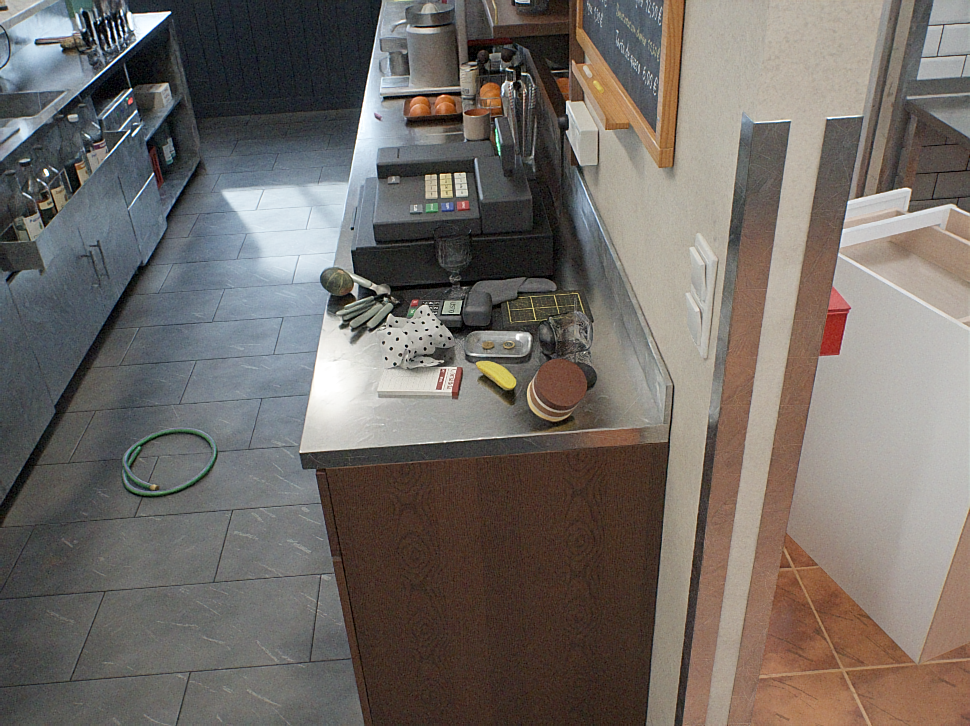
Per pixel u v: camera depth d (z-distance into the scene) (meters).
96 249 3.550
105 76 3.778
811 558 2.449
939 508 1.951
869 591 2.248
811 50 0.941
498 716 1.872
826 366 2.196
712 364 1.215
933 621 2.063
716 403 1.203
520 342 1.718
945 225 2.282
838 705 2.059
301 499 2.754
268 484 2.822
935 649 2.139
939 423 1.892
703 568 1.353
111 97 3.996
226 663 2.241
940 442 1.902
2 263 2.820
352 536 1.570
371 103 3.110
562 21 2.080
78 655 2.284
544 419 1.491
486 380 1.614
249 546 2.590
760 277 1.084
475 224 1.878
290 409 3.165
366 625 1.696
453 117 2.920
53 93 3.539
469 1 3.340
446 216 1.874
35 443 2.932
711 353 1.216
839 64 0.951
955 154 3.149
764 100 0.967
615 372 1.616
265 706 2.128
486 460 1.496
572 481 1.533
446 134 2.790
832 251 1.071
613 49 1.666
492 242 1.887
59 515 2.743
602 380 1.596
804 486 2.402
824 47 0.940
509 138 1.851
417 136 2.786
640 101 1.471
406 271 1.911
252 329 3.660
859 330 2.055
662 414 1.478
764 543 1.332
